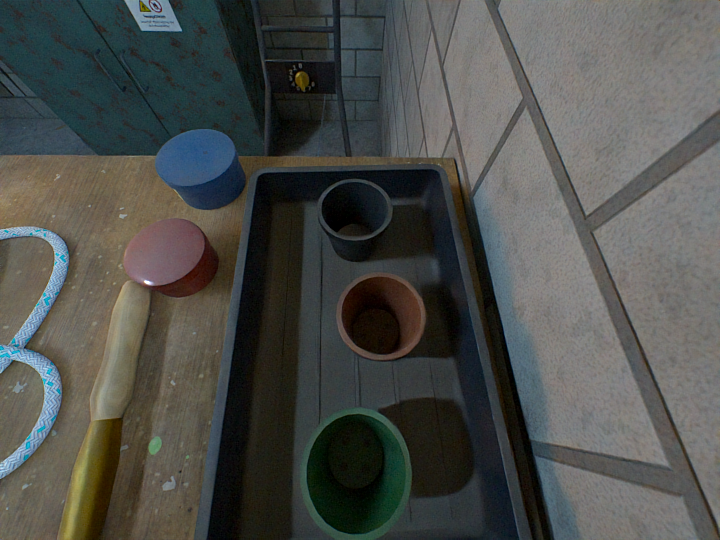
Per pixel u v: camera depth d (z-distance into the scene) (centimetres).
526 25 23.1
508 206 25.9
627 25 14.6
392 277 23.9
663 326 13.0
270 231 32.6
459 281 26.4
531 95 22.5
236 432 22.3
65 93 112.2
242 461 22.8
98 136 130.2
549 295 20.5
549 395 20.5
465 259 26.6
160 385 26.1
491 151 29.0
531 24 22.5
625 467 14.8
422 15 57.6
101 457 21.8
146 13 89.6
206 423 24.9
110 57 100.8
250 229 27.8
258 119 126.5
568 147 18.7
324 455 22.4
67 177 36.3
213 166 31.1
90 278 30.5
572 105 18.3
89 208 34.4
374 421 20.5
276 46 132.1
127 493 22.7
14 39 95.6
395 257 31.8
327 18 122.8
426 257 31.8
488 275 29.8
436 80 48.1
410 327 24.6
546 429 20.9
